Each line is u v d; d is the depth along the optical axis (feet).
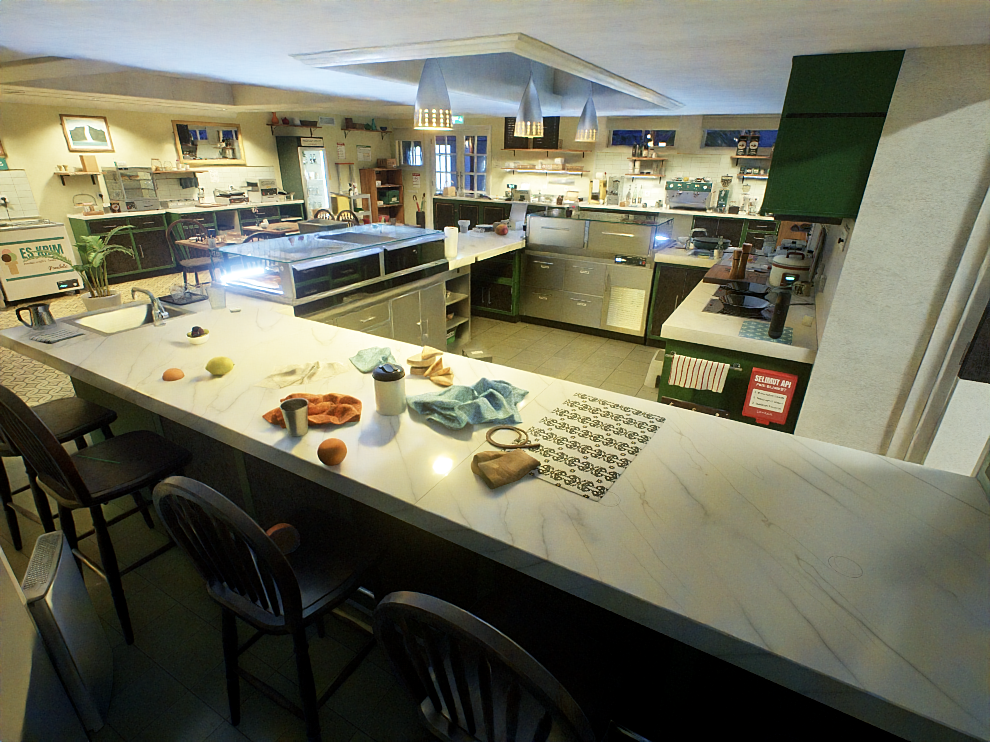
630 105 14.037
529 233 17.157
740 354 8.473
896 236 6.820
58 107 20.507
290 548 4.940
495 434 5.297
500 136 32.759
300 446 5.010
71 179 21.365
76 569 5.494
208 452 7.229
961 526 4.108
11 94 19.063
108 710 5.578
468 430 5.362
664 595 3.404
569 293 17.108
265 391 6.120
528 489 4.444
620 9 4.782
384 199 36.706
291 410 4.986
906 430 7.465
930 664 2.976
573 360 15.271
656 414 5.777
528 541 3.851
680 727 4.550
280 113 29.026
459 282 14.940
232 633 4.965
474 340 16.711
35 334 7.770
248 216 26.489
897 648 3.070
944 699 2.784
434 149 35.811
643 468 4.777
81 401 7.748
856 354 7.510
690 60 7.264
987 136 6.082
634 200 29.574
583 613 4.664
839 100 6.686
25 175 20.067
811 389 7.971
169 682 5.882
